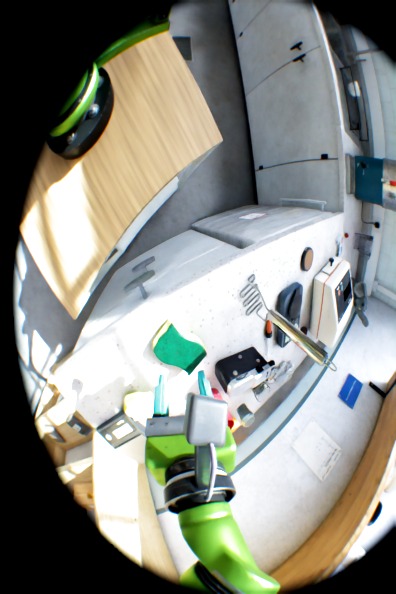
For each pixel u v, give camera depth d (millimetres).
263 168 997
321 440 453
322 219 496
